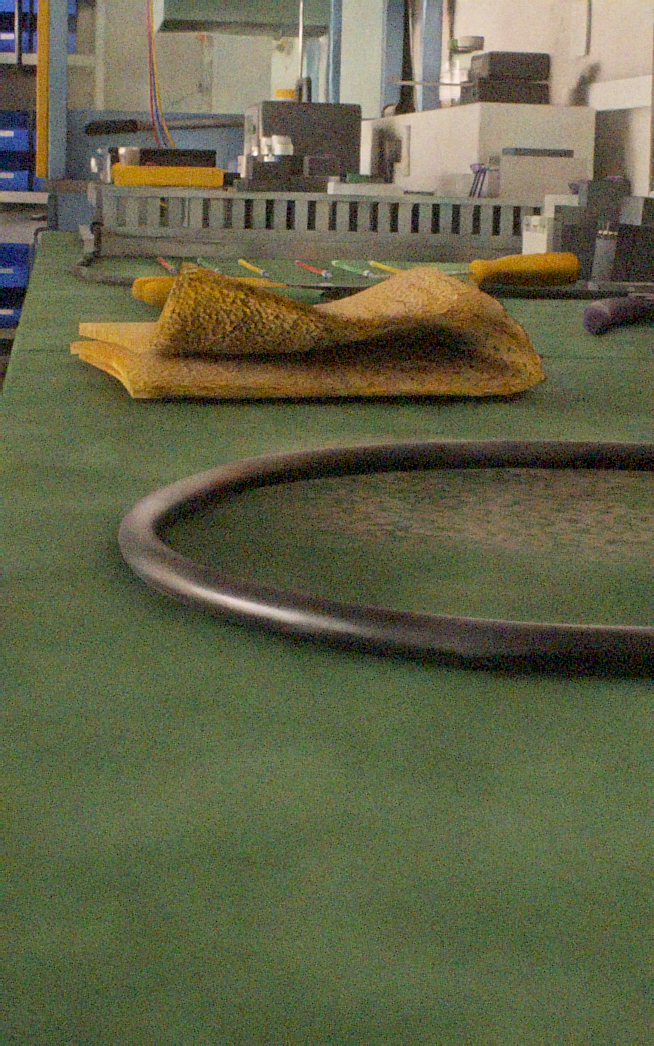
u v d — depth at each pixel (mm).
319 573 368
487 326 652
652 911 200
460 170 2718
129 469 490
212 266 1525
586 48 2826
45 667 292
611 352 876
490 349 678
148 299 1086
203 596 325
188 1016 172
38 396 643
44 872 207
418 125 3033
